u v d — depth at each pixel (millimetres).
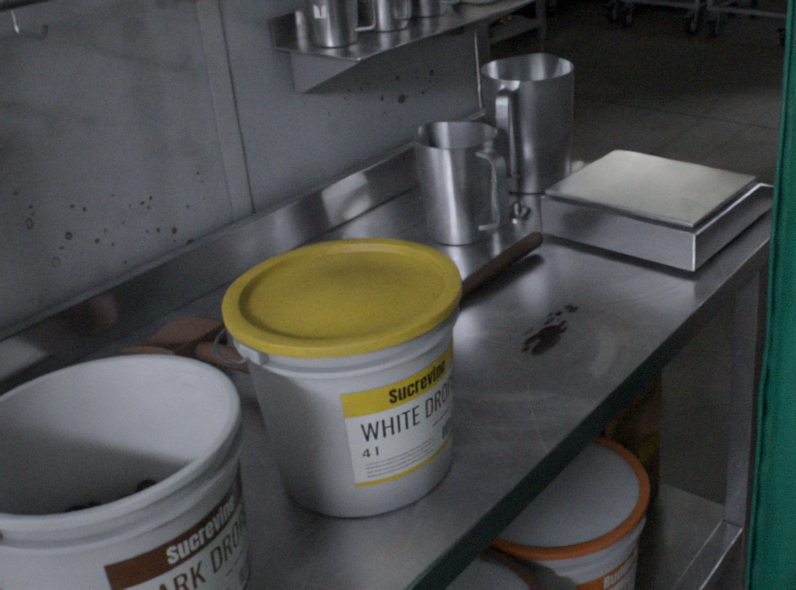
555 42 5985
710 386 2616
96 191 1181
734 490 1727
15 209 1099
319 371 828
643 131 4472
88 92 1147
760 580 890
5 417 760
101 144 1175
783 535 836
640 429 1700
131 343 1212
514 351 1174
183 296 1291
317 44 1354
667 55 5645
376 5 1345
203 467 685
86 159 1162
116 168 1198
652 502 1814
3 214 1088
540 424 1041
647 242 1356
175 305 1283
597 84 5160
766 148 4232
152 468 844
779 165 736
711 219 1350
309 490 908
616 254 1402
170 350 1106
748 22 6326
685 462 2331
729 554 1708
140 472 843
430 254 965
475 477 965
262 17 1342
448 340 911
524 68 1667
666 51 5726
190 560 704
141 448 837
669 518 1774
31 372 1127
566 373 1128
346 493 898
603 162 1523
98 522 645
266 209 1402
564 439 1020
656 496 1829
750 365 1614
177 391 817
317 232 1478
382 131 1592
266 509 928
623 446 1651
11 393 766
